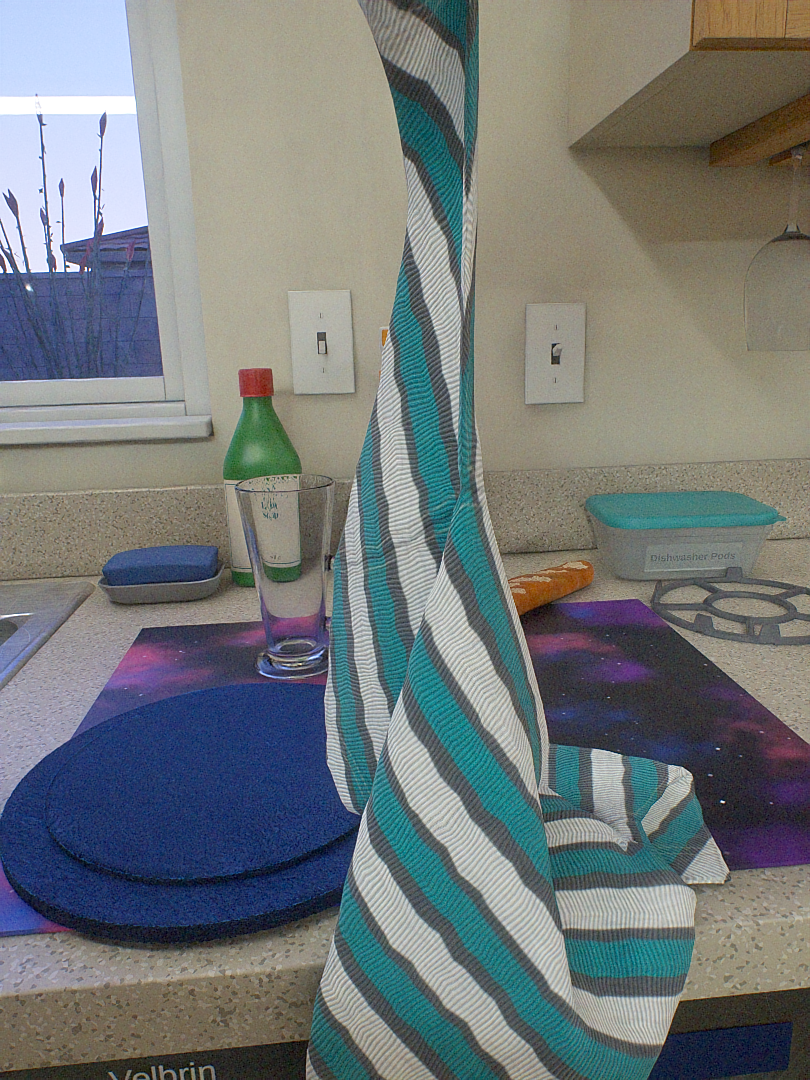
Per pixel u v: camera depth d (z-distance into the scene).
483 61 0.835
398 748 0.307
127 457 0.902
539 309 0.899
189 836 0.397
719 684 0.583
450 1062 0.310
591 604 0.761
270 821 0.407
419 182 0.315
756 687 0.583
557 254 0.891
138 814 0.416
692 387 0.944
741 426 0.962
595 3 0.755
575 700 0.564
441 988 0.308
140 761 0.469
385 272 0.878
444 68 0.300
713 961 0.357
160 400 0.972
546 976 0.293
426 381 0.332
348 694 0.387
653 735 0.512
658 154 0.875
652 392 0.941
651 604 0.760
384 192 0.858
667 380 0.939
